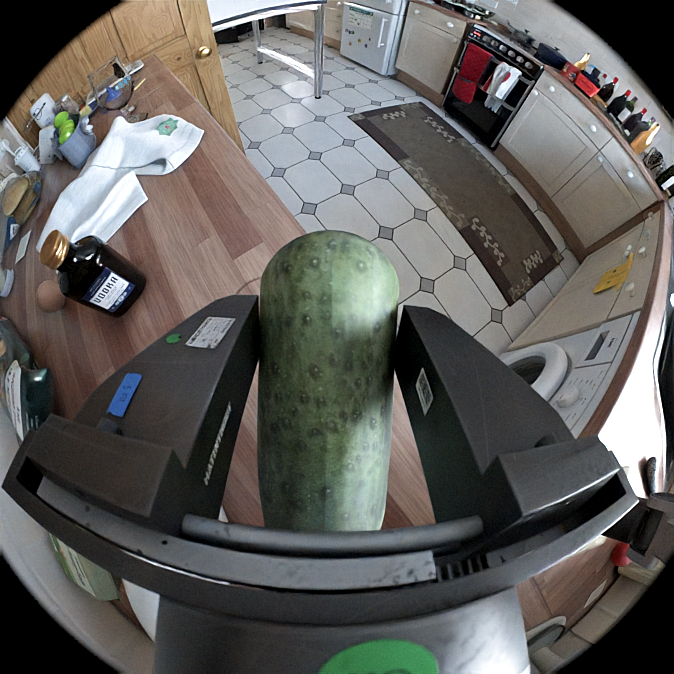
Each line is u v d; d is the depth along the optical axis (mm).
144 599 88
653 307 312
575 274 1123
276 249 281
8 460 160
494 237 1322
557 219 1339
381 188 1340
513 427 55
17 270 261
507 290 1269
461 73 1025
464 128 1505
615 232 932
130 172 272
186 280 271
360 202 1317
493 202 1369
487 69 882
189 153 300
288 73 1559
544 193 1310
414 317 96
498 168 1443
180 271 272
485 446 50
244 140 1379
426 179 1364
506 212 1364
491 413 59
